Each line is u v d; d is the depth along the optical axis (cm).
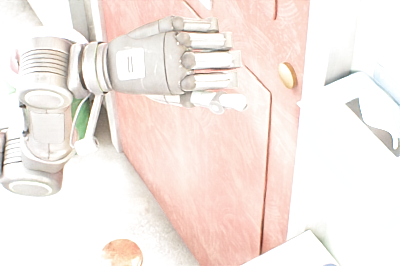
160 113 192.0
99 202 233.3
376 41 102.9
